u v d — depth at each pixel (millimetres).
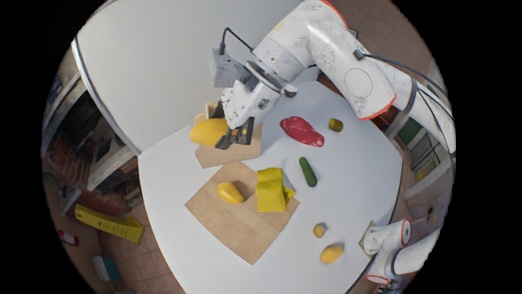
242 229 426
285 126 698
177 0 197
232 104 211
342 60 97
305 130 683
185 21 305
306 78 1067
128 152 744
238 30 465
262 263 351
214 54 145
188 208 463
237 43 526
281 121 721
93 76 180
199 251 370
